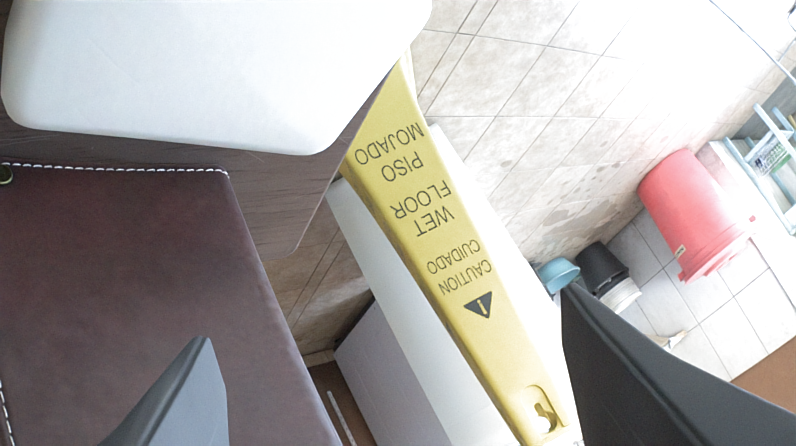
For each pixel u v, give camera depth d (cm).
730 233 270.7
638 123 242.4
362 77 13.7
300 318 242.9
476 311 107.7
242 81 12.0
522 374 102.1
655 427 6.0
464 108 170.7
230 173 19.4
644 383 6.4
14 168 13.4
